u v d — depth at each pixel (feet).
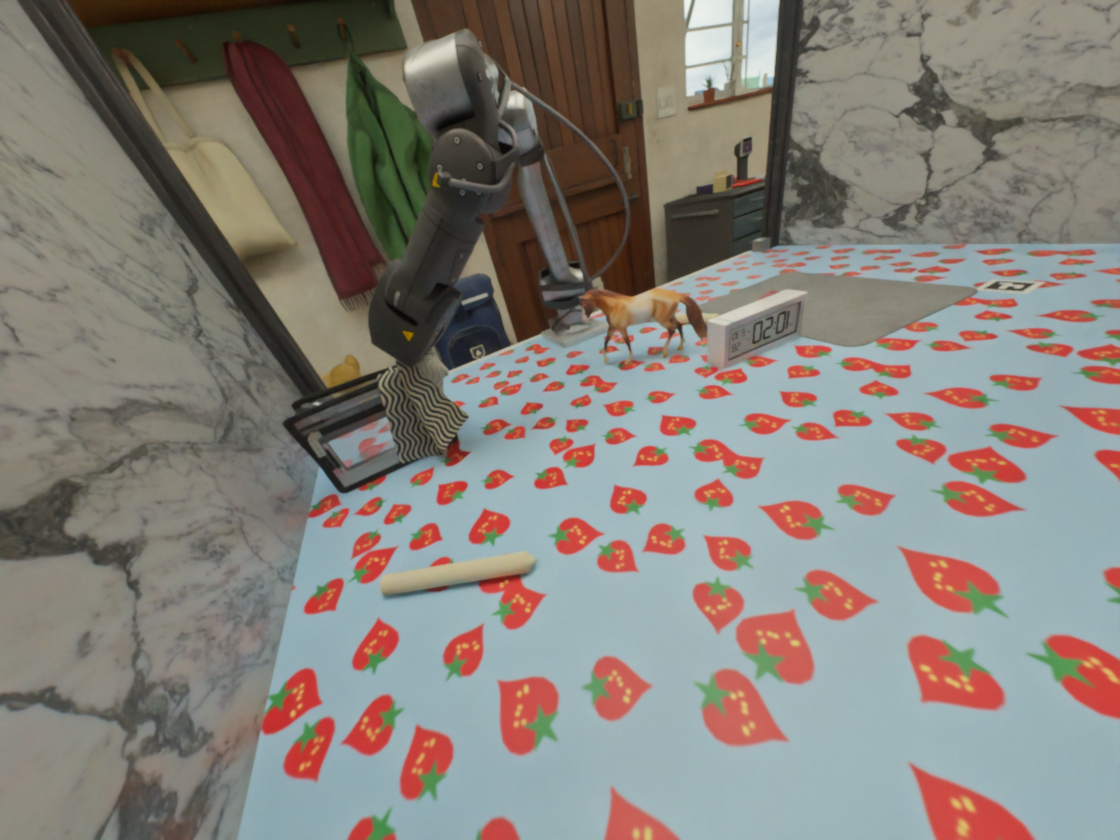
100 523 0.786
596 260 6.528
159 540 0.905
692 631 0.879
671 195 6.547
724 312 2.531
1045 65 1.960
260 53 3.594
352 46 3.850
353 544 1.446
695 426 1.549
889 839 0.555
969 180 2.396
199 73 3.556
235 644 0.976
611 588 1.024
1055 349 1.400
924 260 2.473
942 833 0.547
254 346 1.990
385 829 0.709
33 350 0.817
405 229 4.695
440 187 1.091
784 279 2.804
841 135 2.891
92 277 1.089
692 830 0.614
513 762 0.751
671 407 1.715
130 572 0.800
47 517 0.695
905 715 0.666
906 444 1.193
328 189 4.277
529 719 0.808
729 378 1.805
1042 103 2.022
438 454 1.863
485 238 5.468
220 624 0.961
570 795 0.688
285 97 3.789
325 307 4.938
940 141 2.435
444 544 1.326
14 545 0.628
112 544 0.790
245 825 0.766
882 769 0.618
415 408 1.663
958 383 1.375
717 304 2.697
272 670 1.056
